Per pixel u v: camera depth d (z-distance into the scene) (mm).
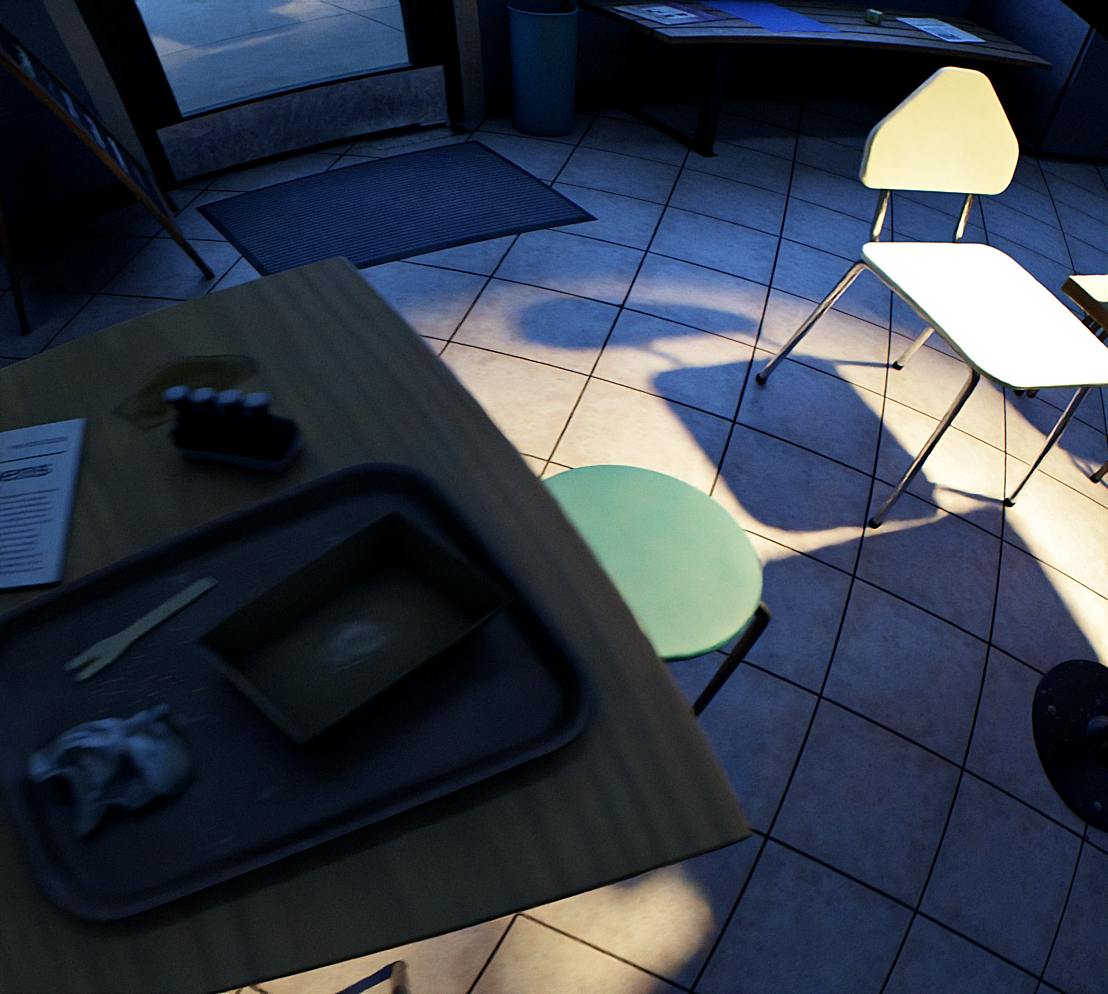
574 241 1315
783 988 954
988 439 939
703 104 1093
